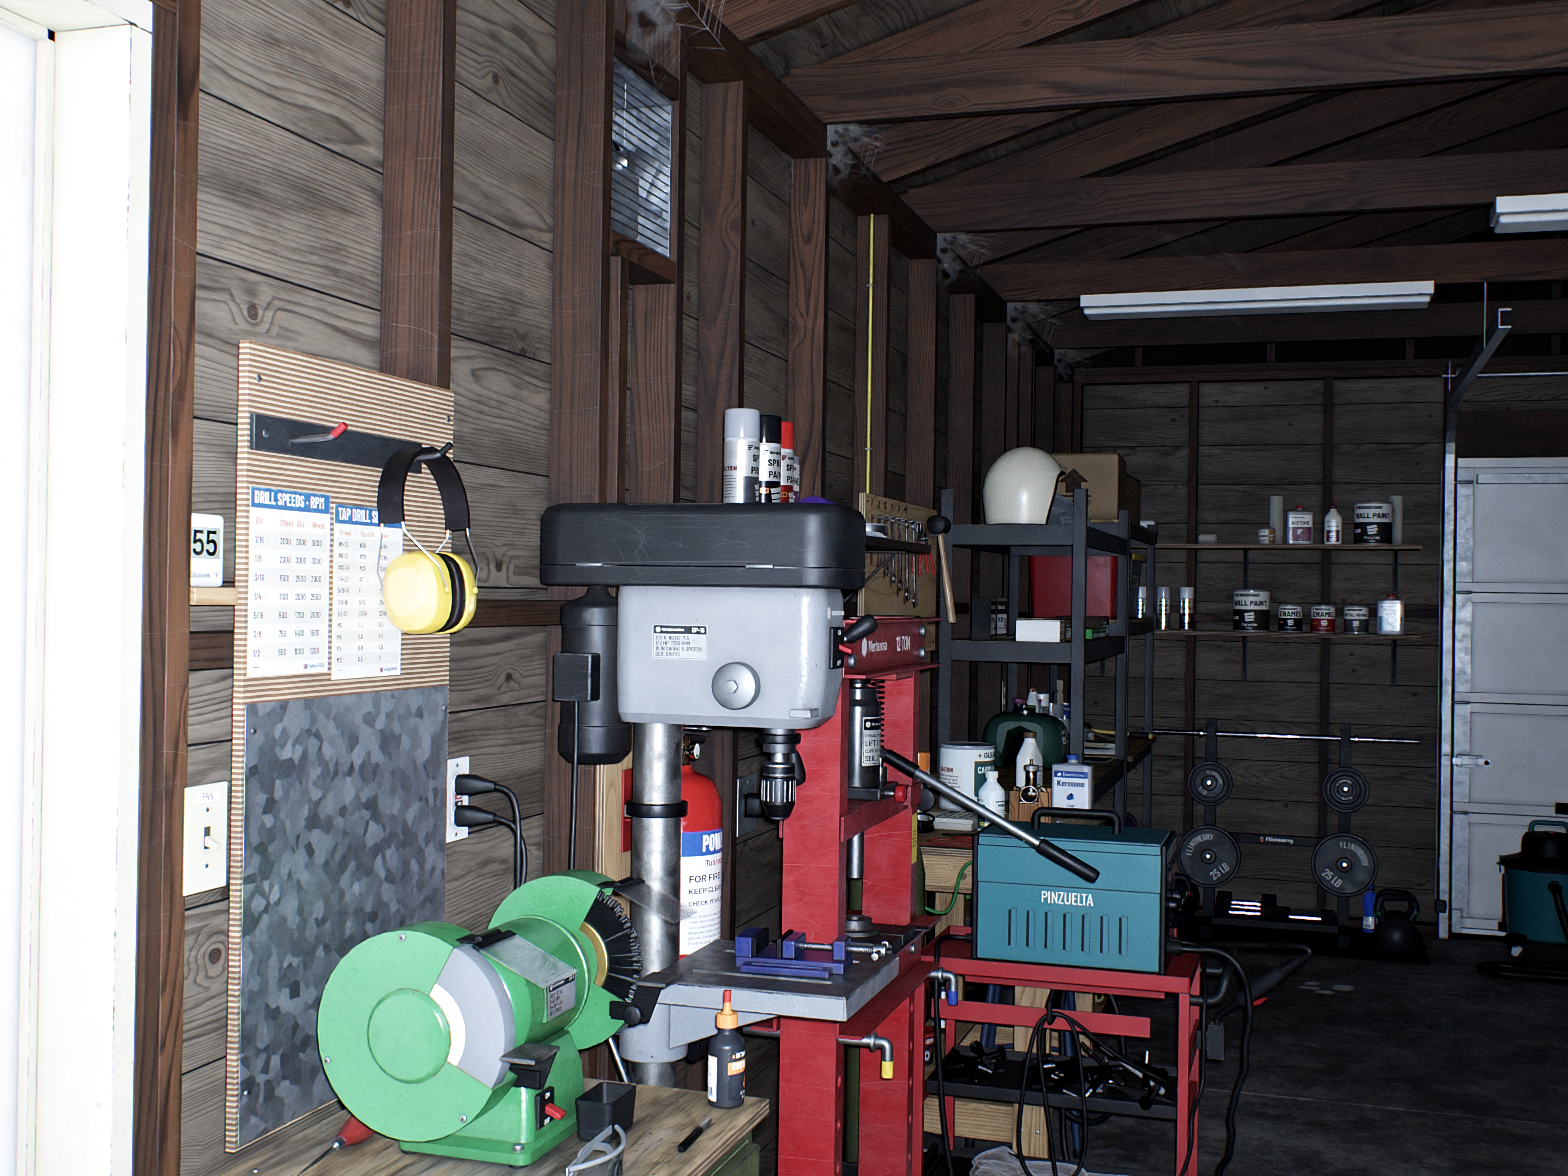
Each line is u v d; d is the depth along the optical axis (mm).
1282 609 7586
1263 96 4911
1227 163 5532
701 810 2731
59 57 1676
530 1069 1745
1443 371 7546
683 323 3341
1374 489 7716
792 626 2333
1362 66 3588
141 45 1664
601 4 2743
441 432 2222
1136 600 7163
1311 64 3620
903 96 3900
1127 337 7343
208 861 1777
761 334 3811
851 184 4240
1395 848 7672
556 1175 1787
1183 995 3478
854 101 3937
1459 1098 5020
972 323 5721
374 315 2247
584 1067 2734
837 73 3950
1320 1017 5979
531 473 2709
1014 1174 3735
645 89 2963
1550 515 7386
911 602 4799
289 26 2053
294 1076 1916
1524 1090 5114
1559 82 5782
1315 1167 4384
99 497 1656
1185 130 4979
